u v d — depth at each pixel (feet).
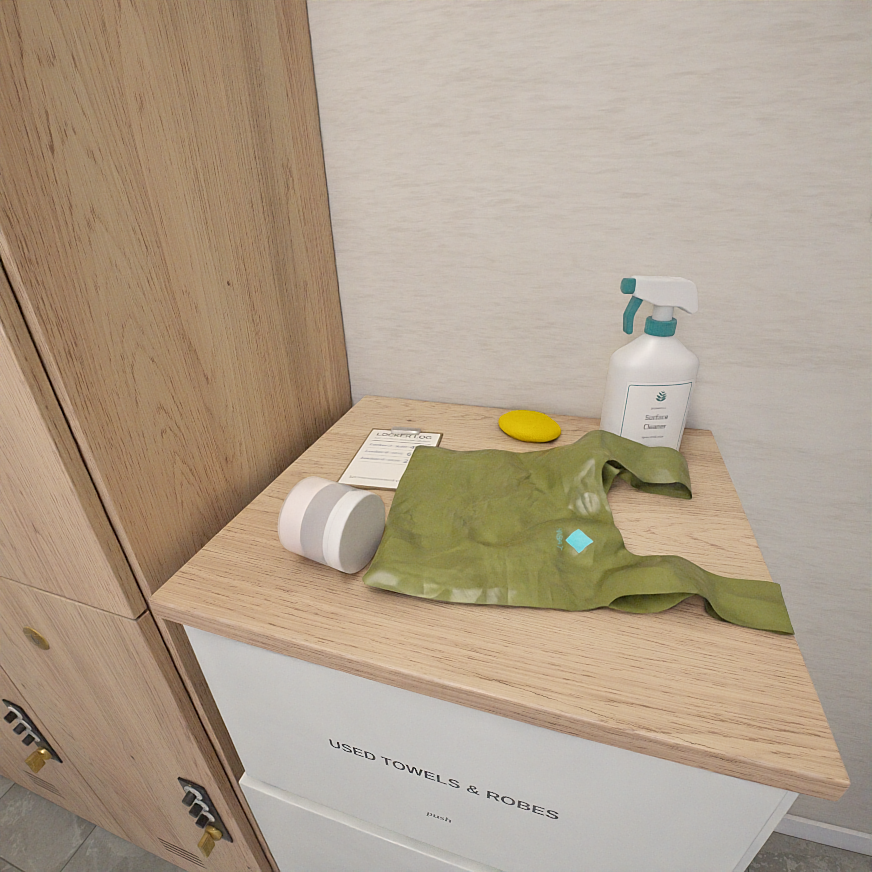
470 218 2.229
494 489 1.898
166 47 1.402
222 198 1.705
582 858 1.435
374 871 2.005
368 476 2.026
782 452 2.275
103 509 1.439
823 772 0.966
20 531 1.563
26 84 1.066
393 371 2.732
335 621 1.375
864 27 1.540
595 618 1.352
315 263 2.341
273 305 2.066
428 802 1.562
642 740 1.069
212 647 1.520
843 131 1.683
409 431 2.335
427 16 1.914
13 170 1.068
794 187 1.805
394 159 2.210
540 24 1.816
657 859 1.315
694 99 1.779
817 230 1.844
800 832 3.429
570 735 1.170
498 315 2.400
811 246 1.873
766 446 2.286
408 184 2.243
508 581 1.420
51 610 1.780
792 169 1.782
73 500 1.365
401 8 1.927
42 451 1.301
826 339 2.004
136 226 1.393
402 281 2.471
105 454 1.386
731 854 1.203
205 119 1.583
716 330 2.124
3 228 1.065
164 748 2.090
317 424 2.542
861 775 3.047
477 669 1.224
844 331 1.969
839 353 2.012
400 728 1.395
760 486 2.384
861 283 1.875
